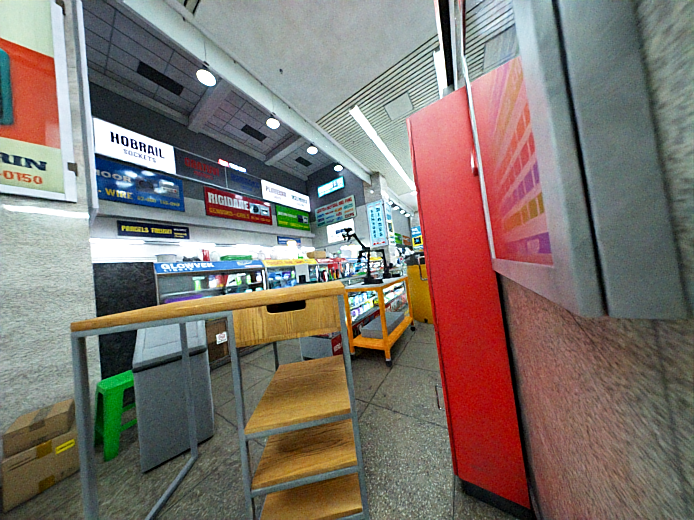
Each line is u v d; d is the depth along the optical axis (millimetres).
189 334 1310
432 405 1326
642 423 158
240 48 2972
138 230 6911
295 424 747
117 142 6672
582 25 128
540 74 141
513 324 625
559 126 136
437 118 814
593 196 129
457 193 785
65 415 1147
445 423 1170
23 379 1210
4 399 1155
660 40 107
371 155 6383
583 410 251
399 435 1128
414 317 3310
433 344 2266
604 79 124
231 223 9476
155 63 6375
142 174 7171
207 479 1010
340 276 2455
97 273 1668
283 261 3475
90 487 669
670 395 131
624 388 172
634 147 119
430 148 834
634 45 117
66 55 1502
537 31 140
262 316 748
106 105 6660
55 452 1102
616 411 187
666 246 114
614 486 208
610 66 122
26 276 1258
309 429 949
